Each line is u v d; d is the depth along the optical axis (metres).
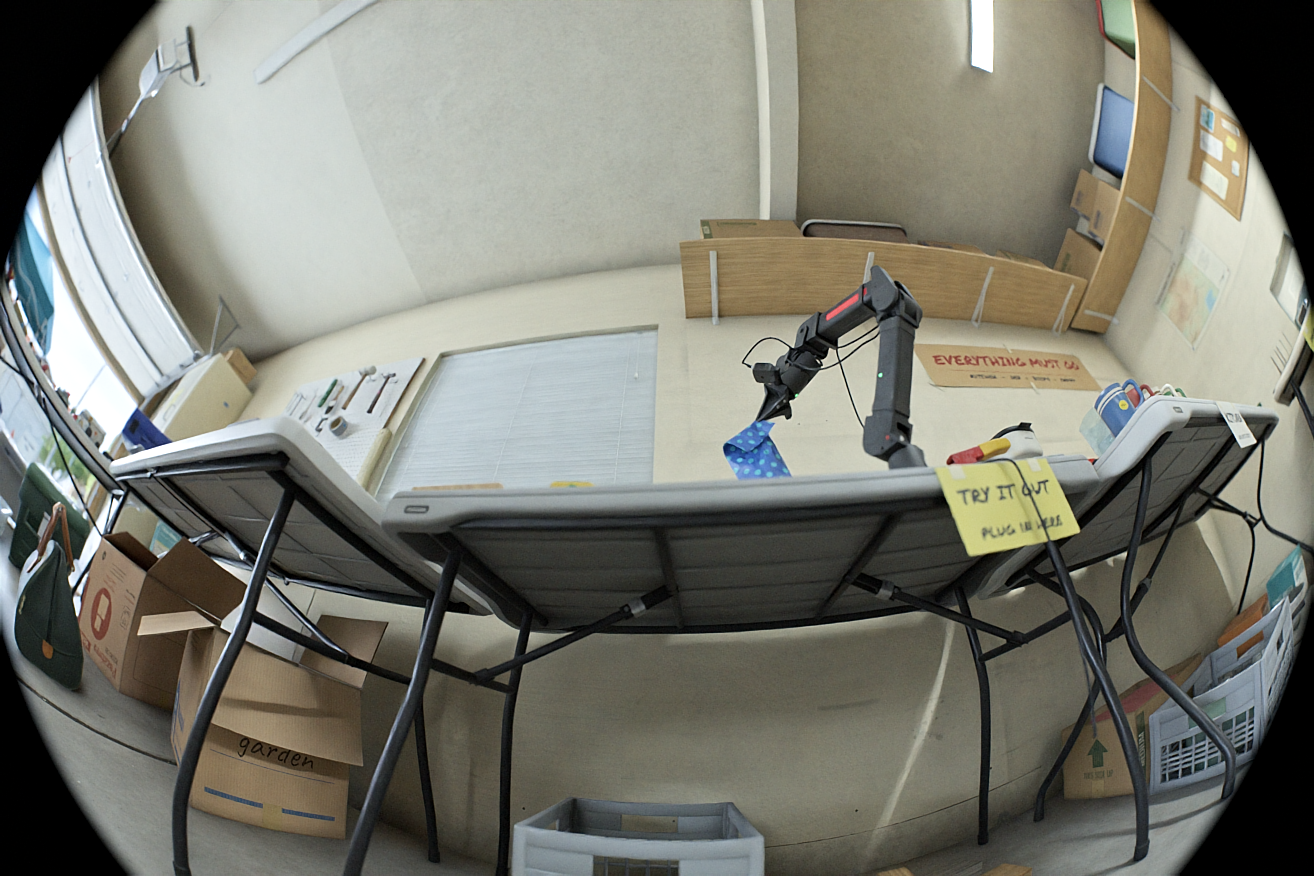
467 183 1.825
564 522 0.513
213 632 0.425
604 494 0.514
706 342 1.749
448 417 1.728
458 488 0.572
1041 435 1.210
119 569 0.469
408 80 1.267
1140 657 0.304
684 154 1.744
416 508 0.533
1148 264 0.960
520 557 0.684
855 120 1.472
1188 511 0.656
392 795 0.728
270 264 1.989
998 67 0.931
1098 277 1.256
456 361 2.009
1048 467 0.434
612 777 0.785
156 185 0.983
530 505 0.515
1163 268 0.840
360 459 1.541
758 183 1.844
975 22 0.747
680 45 1.267
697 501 0.491
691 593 0.779
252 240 1.787
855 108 1.418
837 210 1.910
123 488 0.705
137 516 1.114
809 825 0.644
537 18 1.116
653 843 0.363
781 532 0.577
